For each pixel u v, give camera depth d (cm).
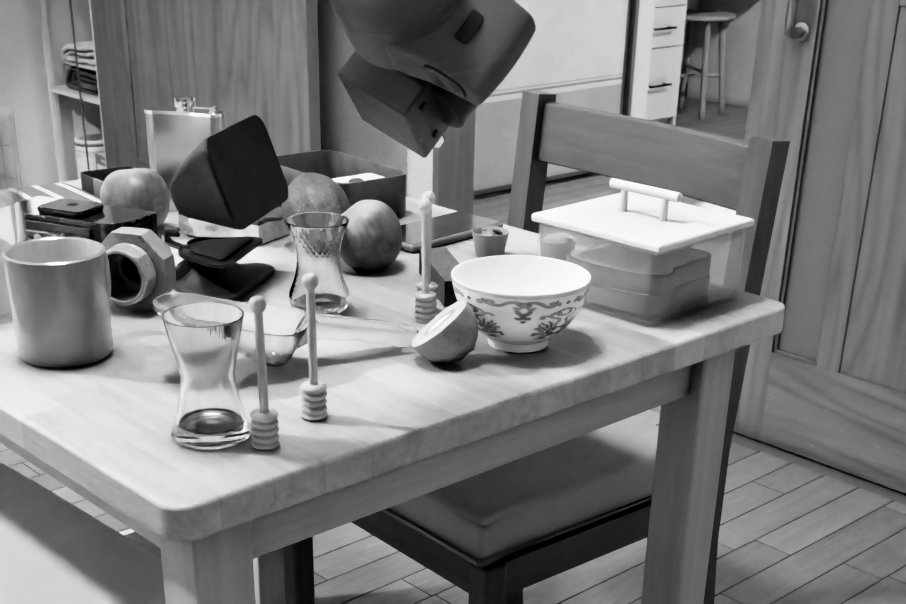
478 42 83.7
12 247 108.7
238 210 121.1
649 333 119.9
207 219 122.6
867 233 243.5
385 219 132.3
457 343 109.3
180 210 124.5
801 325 260.9
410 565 226.7
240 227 120.9
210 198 120.3
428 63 83.9
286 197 131.7
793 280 259.1
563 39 466.3
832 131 243.3
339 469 94.9
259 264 135.4
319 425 99.5
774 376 267.8
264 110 311.4
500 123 460.1
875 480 257.9
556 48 465.6
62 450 95.8
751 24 624.0
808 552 233.7
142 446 95.4
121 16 339.5
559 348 115.8
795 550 234.2
